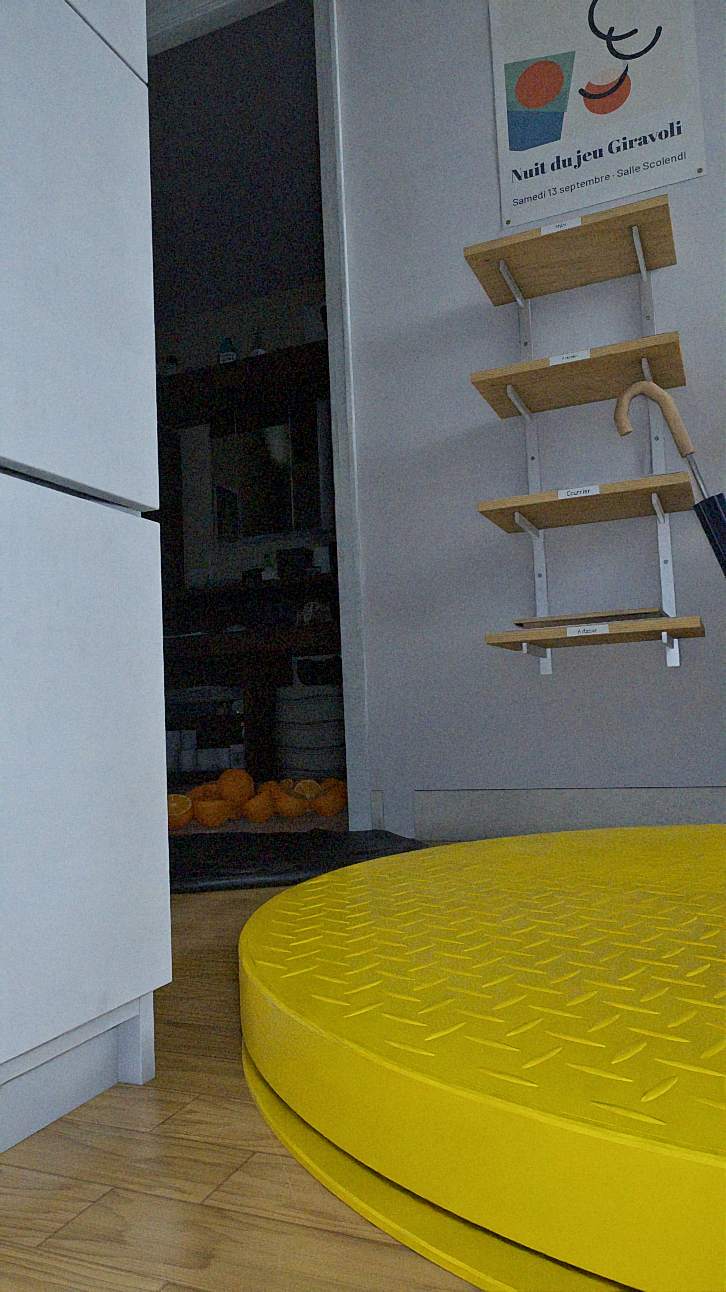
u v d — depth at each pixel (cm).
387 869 98.5
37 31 57.4
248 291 453.1
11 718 51.1
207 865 145.1
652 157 171.9
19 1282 40.3
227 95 312.3
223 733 452.7
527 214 181.3
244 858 157.4
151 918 61.5
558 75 180.3
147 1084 62.4
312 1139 51.3
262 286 448.6
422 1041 45.2
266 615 398.0
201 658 421.8
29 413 54.2
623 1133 34.4
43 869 52.5
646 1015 47.6
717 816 159.8
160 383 426.1
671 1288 32.8
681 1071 40.0
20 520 52.8
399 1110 42.0
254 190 368.2
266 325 457.2
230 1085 61.6
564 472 175.5
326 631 383.9
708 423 165.2
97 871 56.8
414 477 188.2
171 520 461.2
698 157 168.4
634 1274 33.7
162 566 450.9
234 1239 43.0
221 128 329.3
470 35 188.7
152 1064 63.4
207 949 100.1
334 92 199.9
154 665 64.0
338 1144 46.0
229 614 455.2
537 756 174.5
